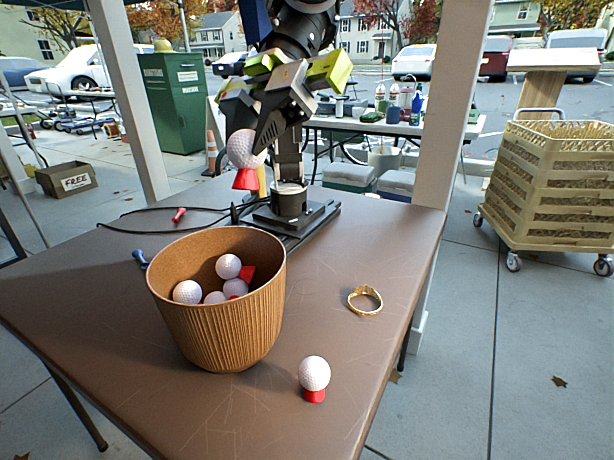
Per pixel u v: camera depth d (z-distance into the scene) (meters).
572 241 1.686
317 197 1.021
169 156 4.089
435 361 1.275
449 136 0.892
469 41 0.777
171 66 3.602
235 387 0.439
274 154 0.695
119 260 0.727
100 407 0.428
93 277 0.672
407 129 1.827
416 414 1.090
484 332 1.400
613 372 1.212
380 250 0.736
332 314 0.558
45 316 0.572
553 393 1.144
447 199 0.973
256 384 0.442
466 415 1.083
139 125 1.638
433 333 1.403
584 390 1.151
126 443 1.031
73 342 0.517
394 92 2.211
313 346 0.498
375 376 0.449
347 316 0.553
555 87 2.347
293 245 0.716
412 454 0.982
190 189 1.113
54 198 2.917
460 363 1.264
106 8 1.387
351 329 0.527
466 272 1.784
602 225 1.610
